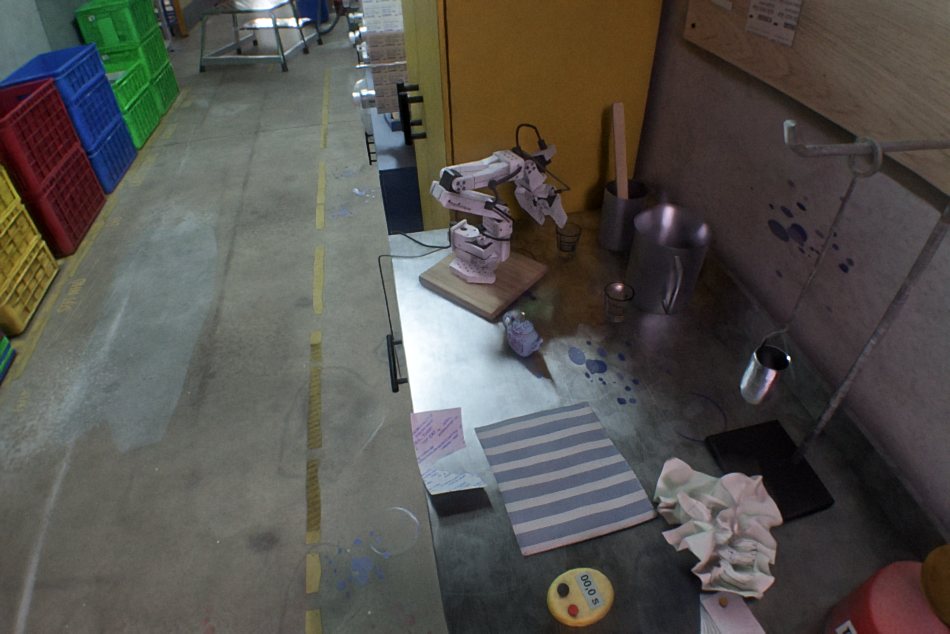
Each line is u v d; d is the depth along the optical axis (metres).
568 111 1.070
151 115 3.747
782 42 0.696
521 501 0.654
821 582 0.566
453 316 0.918
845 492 0.651
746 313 0.868
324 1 6.075
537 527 0.628
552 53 0.985
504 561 0.600
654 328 0.890
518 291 0.943
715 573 0.562
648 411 0.760
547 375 0.813
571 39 0.974
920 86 0.508
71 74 2.675
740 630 0.522
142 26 3.689
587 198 1.223
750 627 0.524
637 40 1.001
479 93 1.006
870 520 0.619
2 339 1.941
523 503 0.652
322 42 5.408
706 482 0.657
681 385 0.795
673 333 0.880
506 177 0.845
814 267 0.421
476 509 0.650
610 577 0.584
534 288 0.974
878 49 0.549
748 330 0.870
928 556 0.420
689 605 0.557
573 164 1.155
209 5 7.089
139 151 3.506
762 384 0.498
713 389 0.789
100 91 2.990
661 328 0.890
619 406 0.767
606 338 0.873
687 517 0.588
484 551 0.610
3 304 2.001
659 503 0.652
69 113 2.673
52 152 2.459
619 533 0.623
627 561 0.597
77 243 2.607
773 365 0.516
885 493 0.620
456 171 0.835
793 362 0.771
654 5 0.961
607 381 0.803
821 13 0.618
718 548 0.596
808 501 0.632
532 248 1.070
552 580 0.583
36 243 2.281
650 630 0.539
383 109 2.082
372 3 1.781
